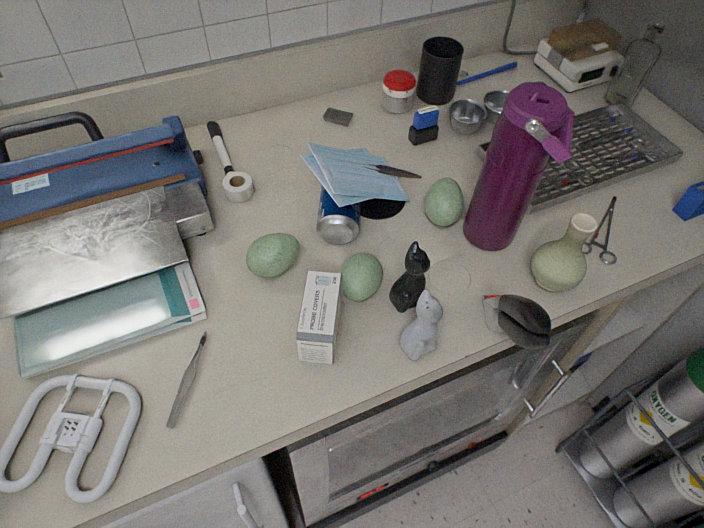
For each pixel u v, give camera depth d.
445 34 1.028
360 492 1.226
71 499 0.549
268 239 0.710
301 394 0.641
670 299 1.147
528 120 0.593
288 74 0.943
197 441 0.603
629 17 1.061
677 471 1.118
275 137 0.930
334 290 0.658
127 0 0.753
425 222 0.819
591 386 1.507
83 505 0.558
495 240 0.761
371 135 0.941
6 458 0.570
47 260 0.687
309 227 0.805
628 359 1.386
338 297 0.652
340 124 0.954
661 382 1.094
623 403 1.462
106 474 0.561
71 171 0.792
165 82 0.855
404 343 0.662
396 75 0.950
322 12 0.898
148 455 0.591
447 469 1.420
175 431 0.609
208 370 0.656
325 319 0.632
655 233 0.820
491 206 0.713
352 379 0.655
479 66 1.086
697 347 1.169
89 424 0.590
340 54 0.958
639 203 0.859
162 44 0.822
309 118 0.965
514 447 1.515
